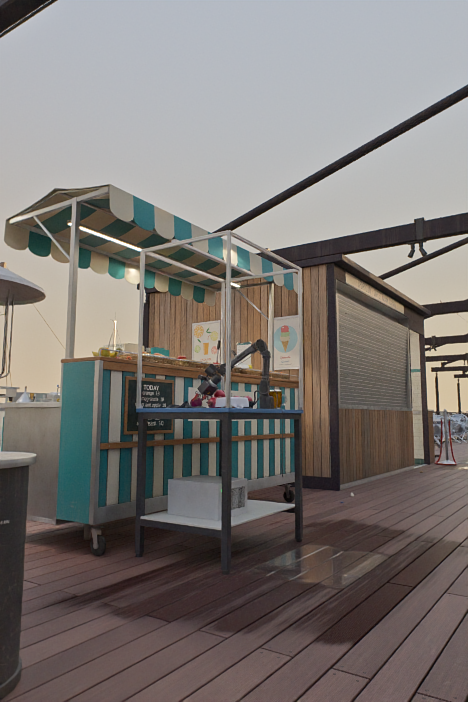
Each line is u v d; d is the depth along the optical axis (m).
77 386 3.213
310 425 6.138
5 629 1.573
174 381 3.695
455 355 18.254
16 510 1.637
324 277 6.248
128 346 4.034
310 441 6.116
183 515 3.114
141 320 3.265
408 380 8.524
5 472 1.598
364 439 6.637
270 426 4.749
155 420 3.492
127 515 3.230
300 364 3.641
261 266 4.715
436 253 10.126
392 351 7.931
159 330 7.613
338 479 5.882
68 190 3.511
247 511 3.282
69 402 3.237
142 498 3.128
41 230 4.041
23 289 1.910
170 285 5.344
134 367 3.367
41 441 3.376
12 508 1.618
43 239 4.110
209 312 7.145
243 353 3.360
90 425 3.111
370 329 7.151
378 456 7.017
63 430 3.239
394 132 6.119
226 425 2.848
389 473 7.366
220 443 3.885
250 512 3.249
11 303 1.997
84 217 3.957
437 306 10.011
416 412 9.306
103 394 3.149
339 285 6.499
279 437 4.853
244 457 4.372
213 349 7.030
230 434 2.857
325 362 6.121
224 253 4.234
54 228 4.058
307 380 6.223
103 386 3.153
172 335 7.465
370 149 6.287
